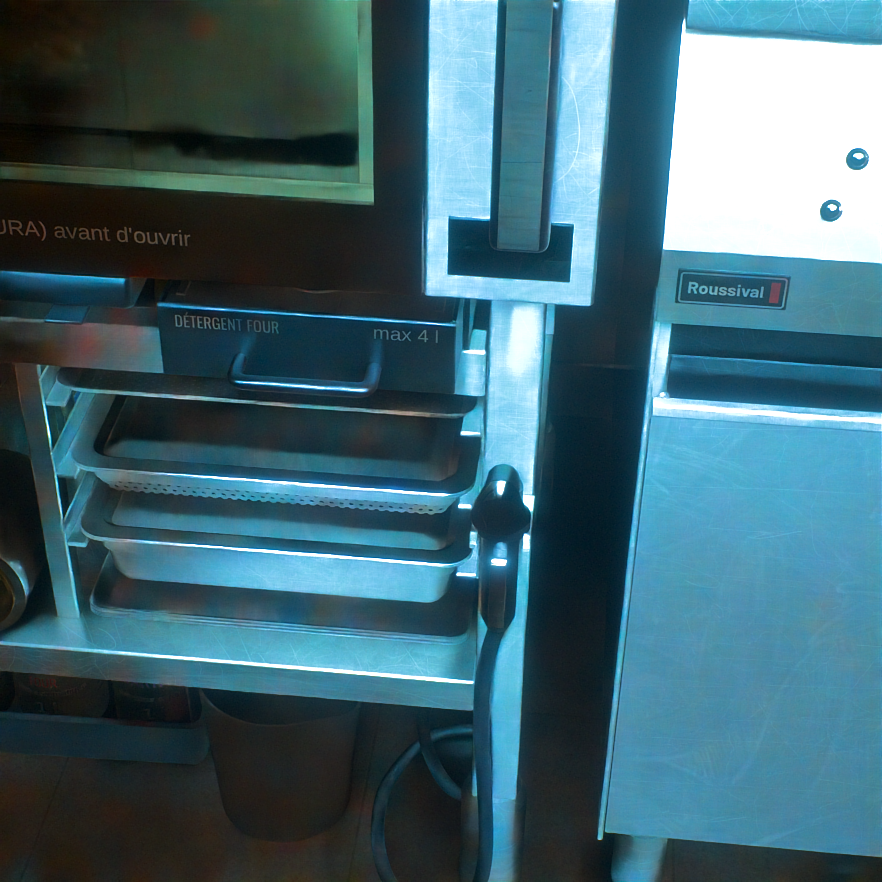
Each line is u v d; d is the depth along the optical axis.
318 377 1.093
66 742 1.617
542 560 1.885
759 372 1.116
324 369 1.089
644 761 1.316
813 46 0.980
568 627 1.796
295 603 1.408
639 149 1.598
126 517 1.360
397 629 1.383
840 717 1.265
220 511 1.363
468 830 1.456
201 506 1.368
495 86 0.865
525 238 0.909
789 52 0.982
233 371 1.071
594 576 1.864
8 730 1.613
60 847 1.543
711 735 1.291
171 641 1.381
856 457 1.118
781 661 1.237
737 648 1.233
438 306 1.075
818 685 1.247
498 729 1.376
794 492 1.141
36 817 1.572
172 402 1.366
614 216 1.946
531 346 1.146
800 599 1.198
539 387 1.166
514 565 1.204
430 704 1.367
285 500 1.317
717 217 1.013
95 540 1.485
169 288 1.092
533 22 0.835
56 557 1.360
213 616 1.379
